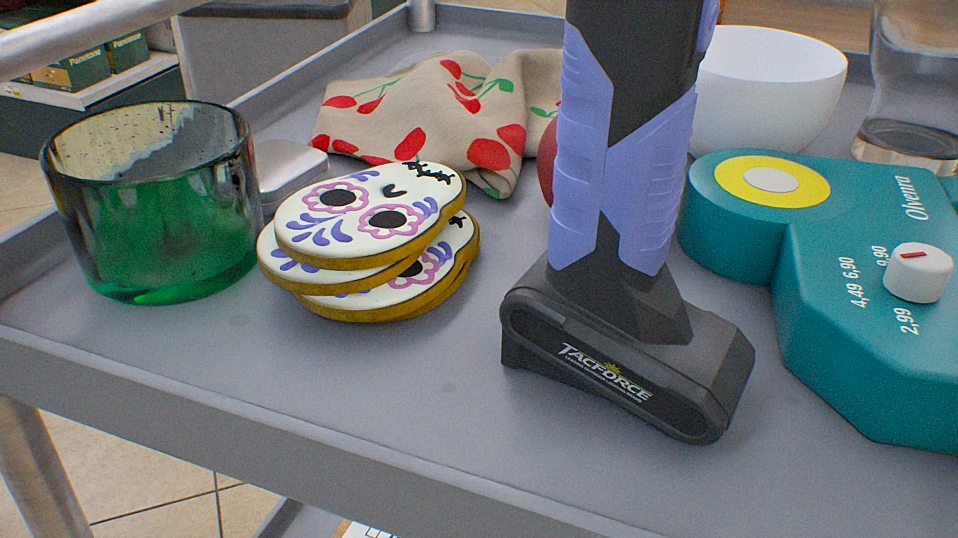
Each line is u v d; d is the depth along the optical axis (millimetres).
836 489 258
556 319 274
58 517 384
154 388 267
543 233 395
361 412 287
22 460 357
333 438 247
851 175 374
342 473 251
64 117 2204
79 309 338
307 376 303
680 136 235
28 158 2368
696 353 274
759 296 350
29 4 2335
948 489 259
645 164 236
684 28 210
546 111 483
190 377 302
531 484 259
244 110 488
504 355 304
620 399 277
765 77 484
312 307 321
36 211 2097
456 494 234
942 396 257
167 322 331
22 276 356
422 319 334
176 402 267
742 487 259
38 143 2310
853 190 361
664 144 234
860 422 277
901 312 282
